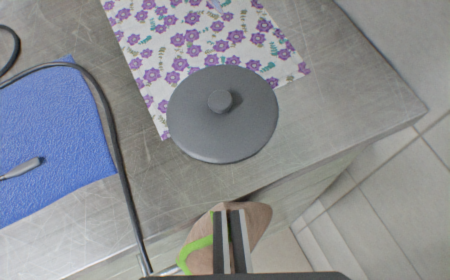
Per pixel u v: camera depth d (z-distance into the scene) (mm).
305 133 339
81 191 358
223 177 337
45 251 340
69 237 341
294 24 391
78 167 368
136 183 350
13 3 490
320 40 377
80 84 410
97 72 415
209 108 358
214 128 349
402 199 449
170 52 406
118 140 373
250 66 379
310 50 374
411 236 466
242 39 395
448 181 356
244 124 345
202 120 355
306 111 348
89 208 349
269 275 141
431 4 288
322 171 440
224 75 372
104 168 362
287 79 364
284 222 820
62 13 464
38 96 415
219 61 389
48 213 355
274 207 546
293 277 138
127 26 433
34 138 393
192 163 348
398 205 464
